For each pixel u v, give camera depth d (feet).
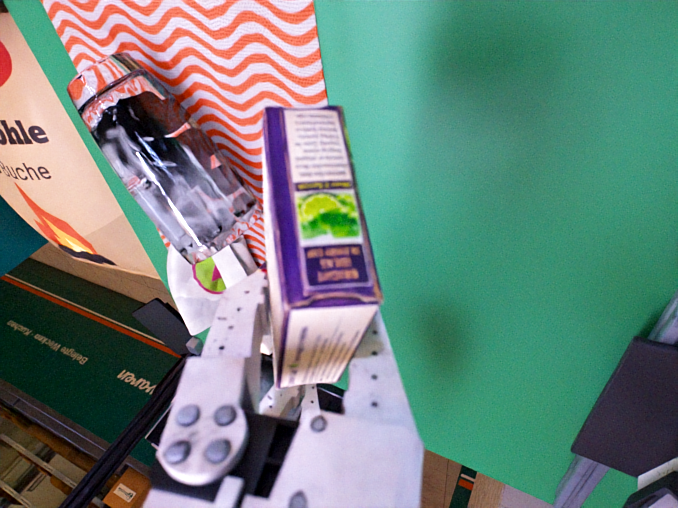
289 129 0.467
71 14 1.150
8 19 1.758
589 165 0.796
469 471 7.232
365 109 0.933
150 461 8.031
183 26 1.008
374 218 1.132
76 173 2.084
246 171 1.239
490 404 1.447
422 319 1.317
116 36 1.127
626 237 0.854
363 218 0.426
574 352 1.118
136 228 1.794
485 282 1.101
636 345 0.902
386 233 1.148
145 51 1.115
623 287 0.929
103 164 1.581
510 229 0.963
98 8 1.093
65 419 8.869
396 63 0.836
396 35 0.802
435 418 1.683
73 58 1.264
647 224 0.818
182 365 2.269
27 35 1.297
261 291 0.585
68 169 2.060
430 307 1.263
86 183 2.129
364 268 0.398
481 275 1.091
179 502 0.367
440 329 1.309
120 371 9.522
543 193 0.872
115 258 2.480
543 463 1.535
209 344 0.500
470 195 0.953
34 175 2.096
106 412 8.859
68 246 2.569
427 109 0.868
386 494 0.353
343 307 0.387
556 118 0.769
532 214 0.914
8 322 11.005
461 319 1.235
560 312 1.053
